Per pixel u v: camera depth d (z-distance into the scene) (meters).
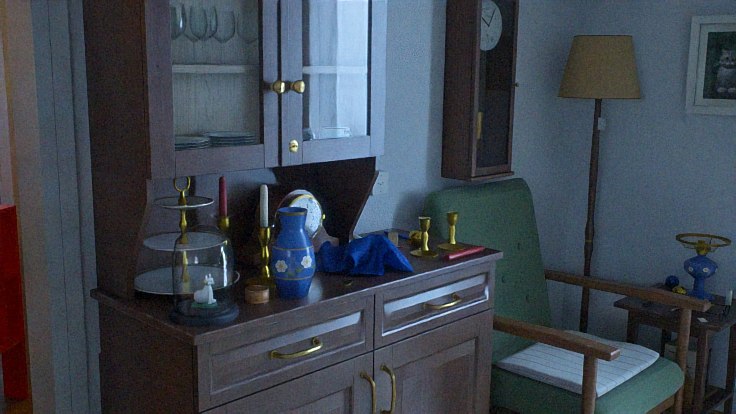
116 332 1.872
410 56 2.648
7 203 3.403
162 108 1.678
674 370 2.659
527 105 3.196
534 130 3.259
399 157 2.678
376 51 2.120
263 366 1.766
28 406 3.261
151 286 1.883
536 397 2.460
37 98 1.761
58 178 1.822
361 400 2.015
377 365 2.041
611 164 3.376
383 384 2.069
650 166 3.253
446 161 2.822
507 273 2.875
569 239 3.566
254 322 1.704
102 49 1.764
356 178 2.269
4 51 3.239
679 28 3.102
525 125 3.206
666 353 2.990
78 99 1.841
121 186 1.779
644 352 2.716
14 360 3.307
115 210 1.813
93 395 1.974
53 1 1.757
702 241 3.001
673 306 2.929
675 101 3.147
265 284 1.949
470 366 2.356
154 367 1.759
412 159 2.729
